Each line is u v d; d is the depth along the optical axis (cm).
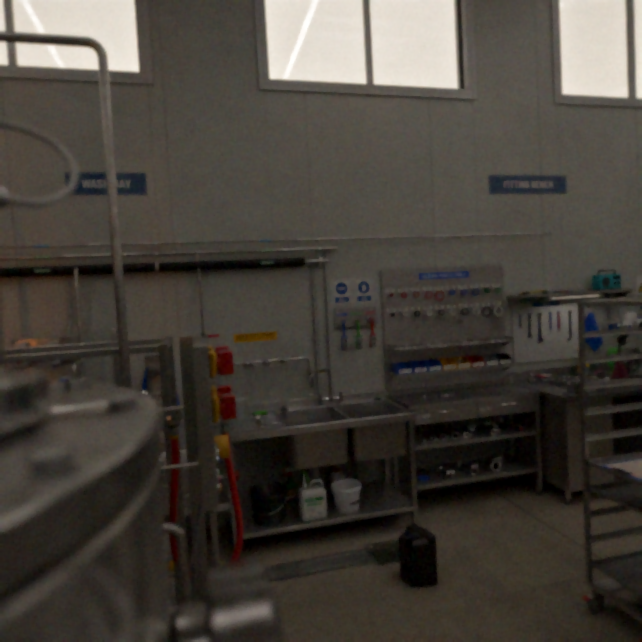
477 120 456.1
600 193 490.8
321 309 426.3
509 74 462.5
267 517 357.9
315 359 424.0
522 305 472.2
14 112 365.7
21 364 355.5
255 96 407.3
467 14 449.1
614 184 494.4
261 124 409.1
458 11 456.1
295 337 421.6
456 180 453.0
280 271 416.8
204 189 399.9
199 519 154.6
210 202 401.3
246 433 343.2
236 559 170.5
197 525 154.2
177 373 399.4
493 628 264.7
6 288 368.1
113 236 153.4
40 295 373.7
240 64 403.6
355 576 320.8
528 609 278.7
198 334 402.3
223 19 399.3
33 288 372.4
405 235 442.7
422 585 307.0
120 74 381.1
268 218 413.0
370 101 431.0
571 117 480.1
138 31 383.2
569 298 465.1
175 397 218.8
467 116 453.6
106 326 385.5
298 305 421.4
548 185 476.0
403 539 305.1
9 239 367.5
